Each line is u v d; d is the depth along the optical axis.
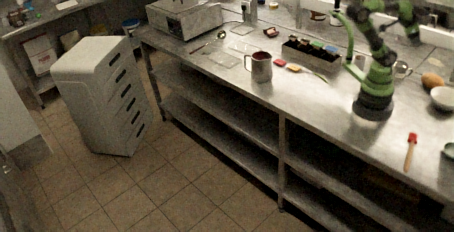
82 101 2.175
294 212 2.006
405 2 1.050
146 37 2.199
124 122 2.390
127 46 2.367
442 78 1.502
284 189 1.853
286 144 1.612
